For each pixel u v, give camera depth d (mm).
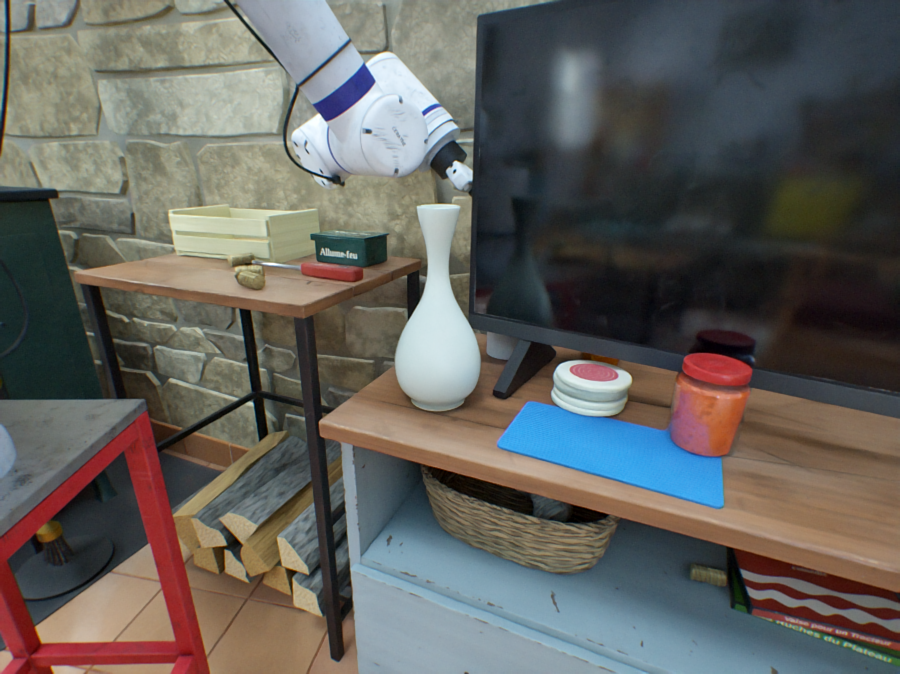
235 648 930
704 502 482
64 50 1210
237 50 1011
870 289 495
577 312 679
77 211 1389
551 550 668
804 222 509
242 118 1054
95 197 1357
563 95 605
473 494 856
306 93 606
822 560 431
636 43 546
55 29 1210
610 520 652
